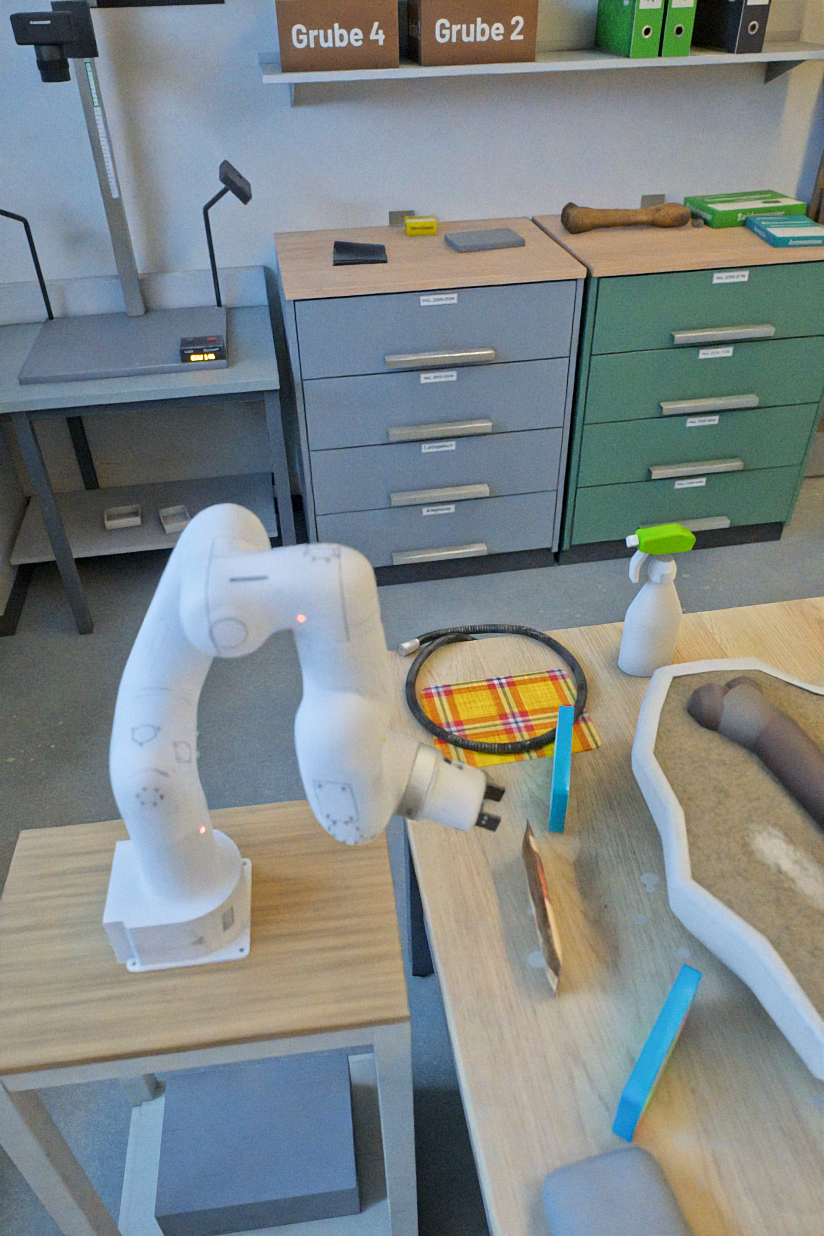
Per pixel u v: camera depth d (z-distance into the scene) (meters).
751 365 2.587
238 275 2.695
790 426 2.737
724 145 2.761
